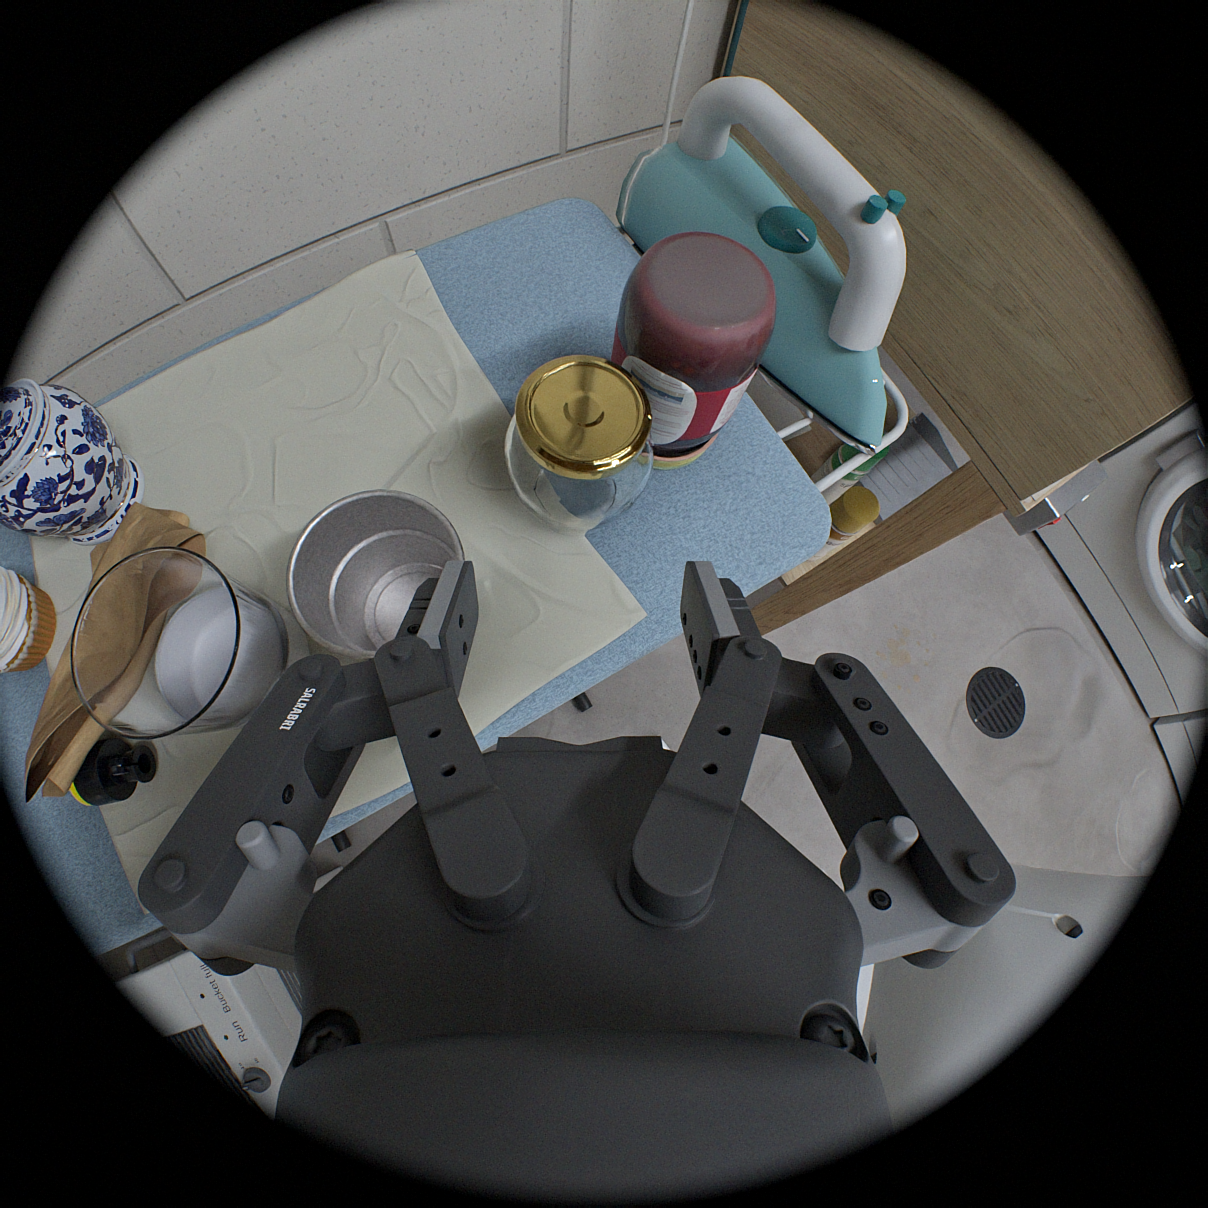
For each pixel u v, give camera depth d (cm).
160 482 33.2
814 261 34.7
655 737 10.2
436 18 34.5
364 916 7.2
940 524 57.0
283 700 10.5
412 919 7.2
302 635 30.1
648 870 7.1
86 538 31.0
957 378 46.7
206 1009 55.7
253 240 43.8
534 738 10.2
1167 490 94.4
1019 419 43.1
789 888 7.7
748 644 12.0
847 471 39.2
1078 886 19.0
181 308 45.2
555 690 31.6
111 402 34.6
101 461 27.9
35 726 26.2
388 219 49.6
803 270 34.4
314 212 44.8
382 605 31.9
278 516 33.2
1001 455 46.4
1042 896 19.3
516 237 40.7
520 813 8.7
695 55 48.3
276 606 28.6
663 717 117.8
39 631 28.3
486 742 30.9
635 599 33.3
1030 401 41.4
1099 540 119.4
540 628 32.4
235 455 34.1
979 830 8.3
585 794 9.1
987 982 17.7
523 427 25.1
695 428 30.4
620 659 32.5
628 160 57.5
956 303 42.9
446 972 6.7
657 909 7.1
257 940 7.3
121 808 27.7
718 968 6.8
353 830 107.2
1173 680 112.6
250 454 34.2
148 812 27.8
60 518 26.8
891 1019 20.3
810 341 36.0
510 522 34.1
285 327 37.1
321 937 6.9
